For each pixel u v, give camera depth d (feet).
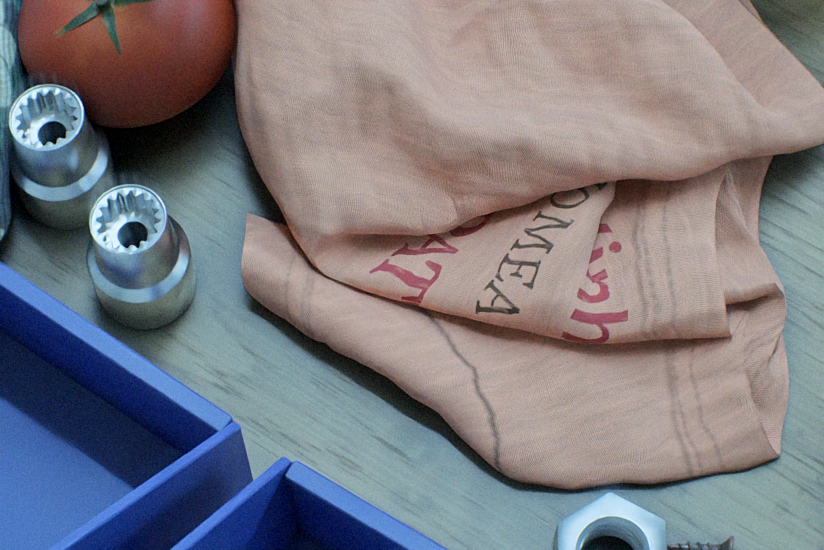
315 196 1.930
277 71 1.949
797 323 1.973
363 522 1.688
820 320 1.974
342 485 1.907
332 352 1.962
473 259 1.944
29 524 1.870
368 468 1.914
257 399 1.942
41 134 1.949
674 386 1.936
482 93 1.985
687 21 1.969
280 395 1.944
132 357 1.747
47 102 1.930
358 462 1.916
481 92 1.986
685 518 1.893
